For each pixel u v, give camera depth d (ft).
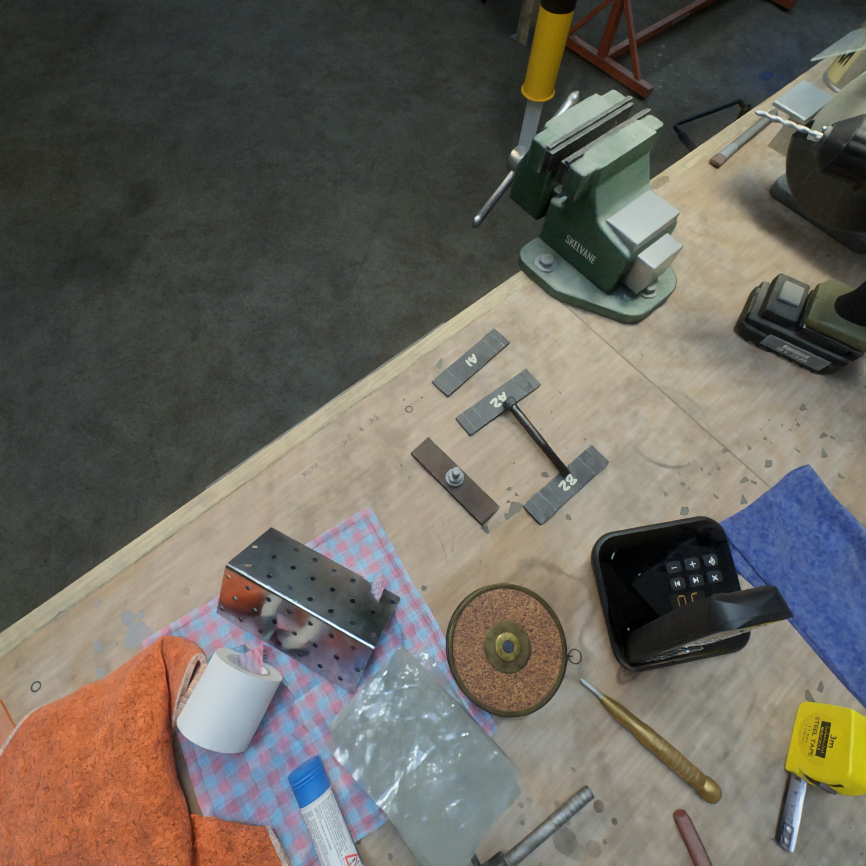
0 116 6.314
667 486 1.456
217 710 1.025
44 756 1.074
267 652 1.216
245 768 1.137
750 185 1.996
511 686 1.157
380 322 5.179
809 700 1.234
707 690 1.237
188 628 1.255
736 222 1.909
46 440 4.529
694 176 2.008
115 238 5.540
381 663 1.235
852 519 1.379
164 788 1.028
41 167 5.962
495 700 1.143
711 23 7.685
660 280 1.711
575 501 1.429
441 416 1.528
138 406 4.697
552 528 1.394
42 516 4.243
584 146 1.510
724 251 1.845
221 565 1.326
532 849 1.063
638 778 1.156
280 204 5.830
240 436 4.603
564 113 1.473
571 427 1.526
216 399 4.753
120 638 1.245
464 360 1.595
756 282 1.788
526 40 7.191
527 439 1.505
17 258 5.383
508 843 1.099
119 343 4.978
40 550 4.127
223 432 4.614
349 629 1.144
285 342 5.042
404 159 6.212
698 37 7.517
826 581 1.349
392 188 5.995
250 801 1.112
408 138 6.376
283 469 1.442
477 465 1.465
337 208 5.831
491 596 1.240
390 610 1.242
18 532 4.182
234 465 4.484
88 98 6.510
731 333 1.691
